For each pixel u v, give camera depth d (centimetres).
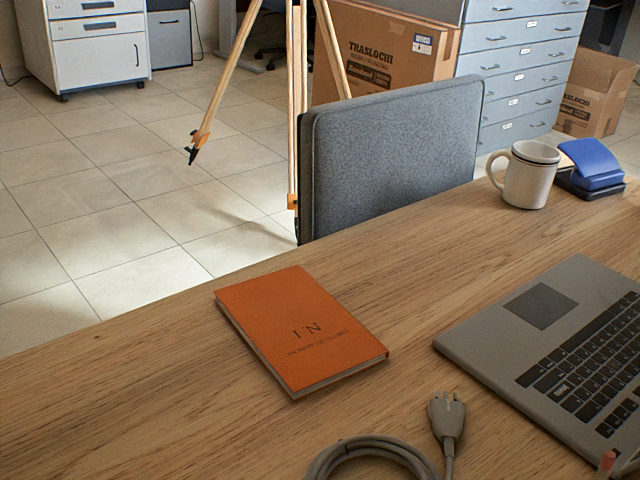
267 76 400.9
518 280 78.7
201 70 403.6
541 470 52.5
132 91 356.7
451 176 108.8
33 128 297.8
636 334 68.3
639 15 451.8
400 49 253.6
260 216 234.8
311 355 61.7
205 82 380.7
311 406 57.5
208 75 394.5
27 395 56.0
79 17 315.2
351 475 51.0
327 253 81.4
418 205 95.5
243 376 60.4
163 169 265.8
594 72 316.1
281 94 369.1
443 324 69.7
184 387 58.5
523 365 62.6
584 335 67.4
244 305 68.1
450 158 106.3
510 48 273.3
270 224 229.9
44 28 307.8
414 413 57.6
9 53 358.1
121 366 60.3
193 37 434.8
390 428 55.8
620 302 73.5
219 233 221.7
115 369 59.9
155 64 391.0
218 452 52.1
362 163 91.0
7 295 181.6
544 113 323.9
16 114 313.2
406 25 246.9
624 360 64.1
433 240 86.3
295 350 62.2
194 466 50.7
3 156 267.3
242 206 240.9
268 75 403.1
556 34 294.4
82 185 247.7
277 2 393.6
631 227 94.0
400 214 92.4
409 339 67.0
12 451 50.5
